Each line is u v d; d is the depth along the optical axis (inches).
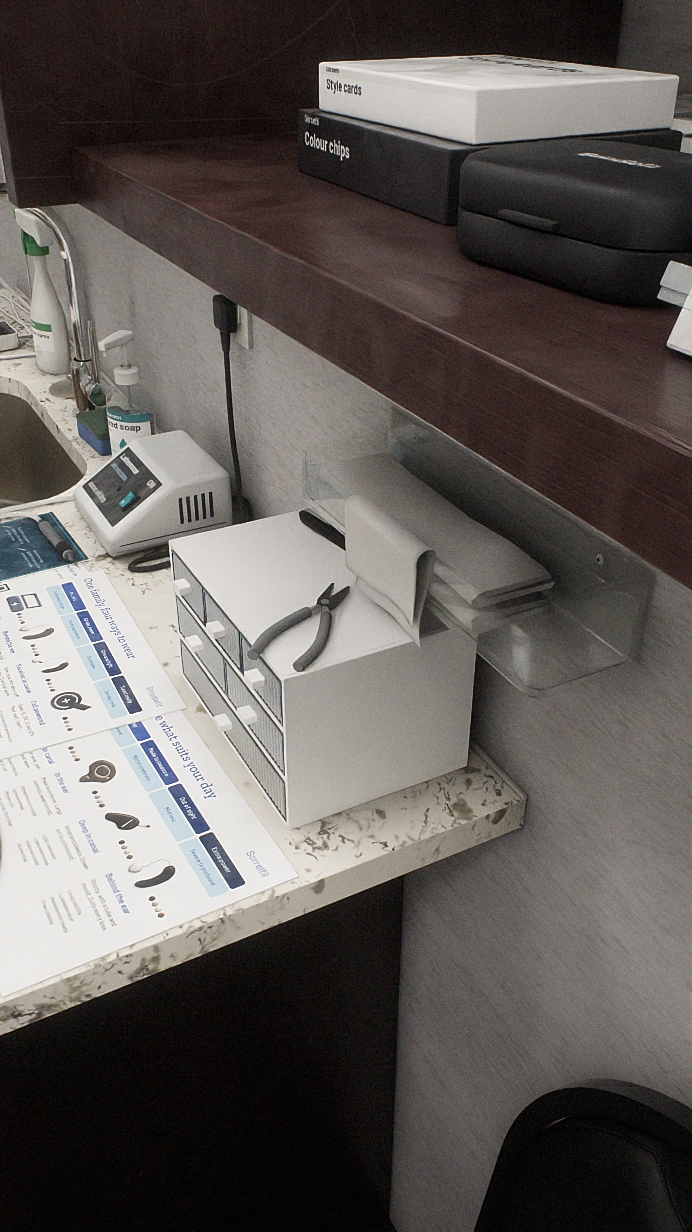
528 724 32.25
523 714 32.36
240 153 17.50
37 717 36.70
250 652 29.76
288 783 31.09
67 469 60.52
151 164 16.56
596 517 7.93
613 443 7.55
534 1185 30.64
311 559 34.90
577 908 32.35
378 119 14.04
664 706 26.33
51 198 18.39
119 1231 45.84
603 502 7.81
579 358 8.54
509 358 8.54
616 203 9.37
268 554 35.19
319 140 15.13
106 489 48.25
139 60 18.02
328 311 11.01
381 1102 51.07
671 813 27.14
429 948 43.38
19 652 40.15
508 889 36.02
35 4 16.91
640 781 27.96
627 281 9.60
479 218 10.86
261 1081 45.57
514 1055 38.78
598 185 9.55
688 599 24.62
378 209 13.61
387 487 32.47
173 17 17.95
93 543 47.82
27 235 64.99
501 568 28.11
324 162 15.15
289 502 44.94
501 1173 33.60
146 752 35.16
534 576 27.84
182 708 37.17
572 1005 34.09
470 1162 45.15
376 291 10.25
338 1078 48.30
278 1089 46.46
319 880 30.40
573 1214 29.08
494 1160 42.81
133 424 52.76
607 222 9.50
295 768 30.93
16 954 28.02
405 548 28.56
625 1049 31.90
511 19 20.84
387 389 10.30
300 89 19.53
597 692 28.69
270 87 19.26
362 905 43.12
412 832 32.02
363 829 32.13
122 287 58.99
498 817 33.04
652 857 28.32
